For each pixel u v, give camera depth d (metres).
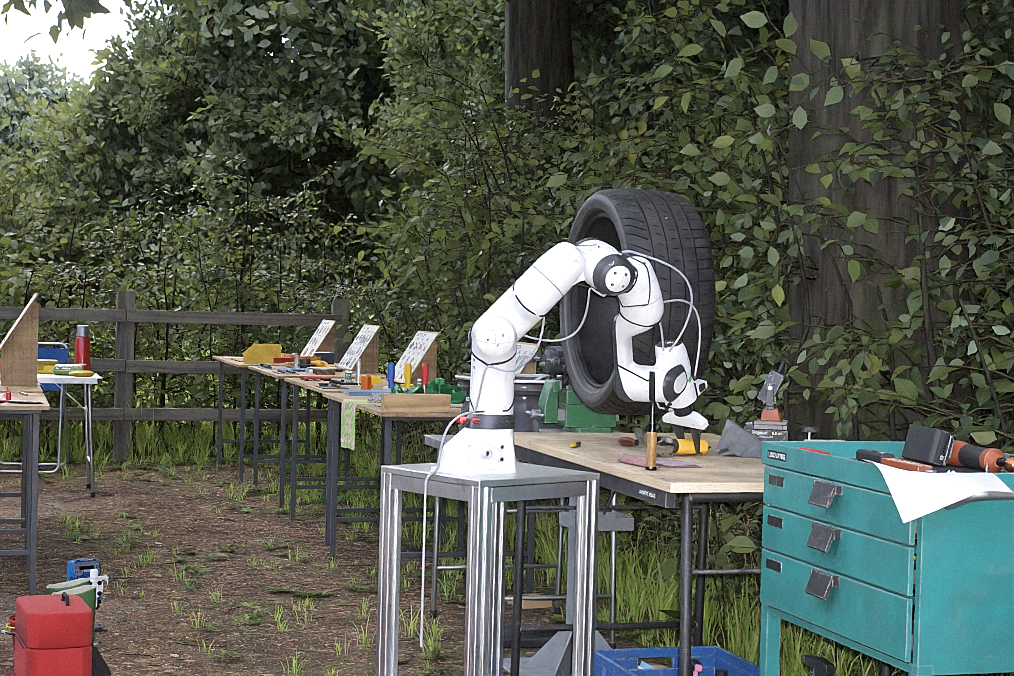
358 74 25.478
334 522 8.236
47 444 12.968
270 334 13.136
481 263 10.102
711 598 6.655
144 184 27.272
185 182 26.729
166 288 14.068
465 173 11.963
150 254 26.669
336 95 24.721
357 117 25.343
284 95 24.997
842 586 3.690
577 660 4.385
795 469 3.915
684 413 4.722
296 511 9.794
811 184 6.225
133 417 12.313
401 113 22.542
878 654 3.565
